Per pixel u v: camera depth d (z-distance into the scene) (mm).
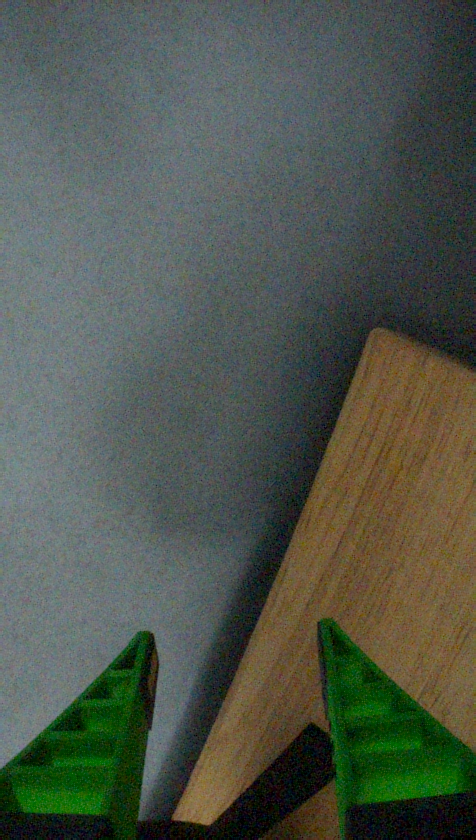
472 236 417
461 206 397
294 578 387
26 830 157
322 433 416
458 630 309
